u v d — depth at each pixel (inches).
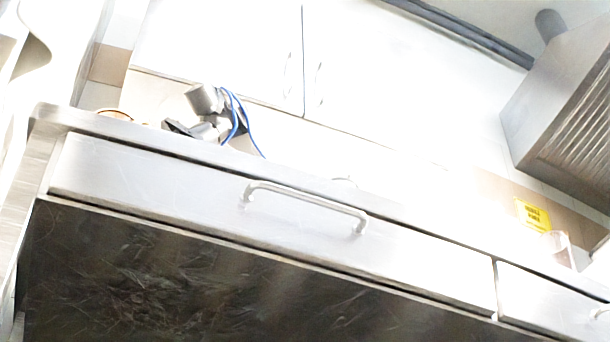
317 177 38.45
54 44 26.53
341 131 62.40
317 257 35.74
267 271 37.09
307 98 62.98
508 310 36.39
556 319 36.91
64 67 54.18
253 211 36.47
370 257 36.32
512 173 86.00
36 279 42.80
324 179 38.48
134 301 42.74
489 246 38.54
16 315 57.39
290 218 36.69
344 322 39.95
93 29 67.75
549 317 36.85
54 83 51.18
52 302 44.96
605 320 37.99
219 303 40.95
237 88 61.71
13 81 29.23
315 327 41.12
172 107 64.71
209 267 37.91
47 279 42.54
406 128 63.91
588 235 83.46
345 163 65.88
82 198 35.54
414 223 38.10
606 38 61.76
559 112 74.73
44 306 45.66
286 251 35.88
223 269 37.80
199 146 38.00
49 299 44.69
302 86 63.86
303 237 36.15
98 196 35.23
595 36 64.53
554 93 76.08
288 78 64.11
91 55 74.31
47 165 36.75
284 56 66.05
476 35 101.40
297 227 36.44
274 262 36.24
